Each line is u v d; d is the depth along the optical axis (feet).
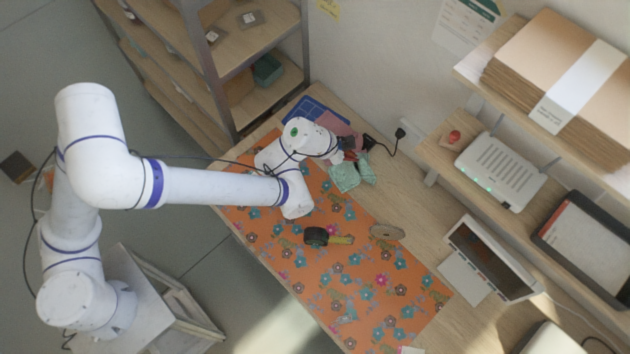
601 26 2.708
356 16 4.534
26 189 8.676
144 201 3.009
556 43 2.666
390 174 5.586
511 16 3.054
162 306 4.882
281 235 5.250
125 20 6.699
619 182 2.541
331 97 6.060
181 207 8.531
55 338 7.549
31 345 7.502
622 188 2.526
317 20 5.160
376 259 5.135
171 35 5.072
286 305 7.784
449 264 5.072
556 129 2.622
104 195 2.784
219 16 5.179
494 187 3.546
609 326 4.811
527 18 3.057
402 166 5.633
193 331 5.690
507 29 3.005
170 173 3.164
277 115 5.939
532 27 2.717
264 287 7.911
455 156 3.783
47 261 4.189
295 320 7.681
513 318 4.874
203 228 8.359
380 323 4.844
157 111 9.422
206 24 5.073
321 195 5.461
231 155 5.690
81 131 2.843
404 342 4.764
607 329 4.830
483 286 4.971
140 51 7.857
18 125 9.271
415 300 4.946
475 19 3.399
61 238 4.016
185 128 8.799
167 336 6.794
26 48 10.105
